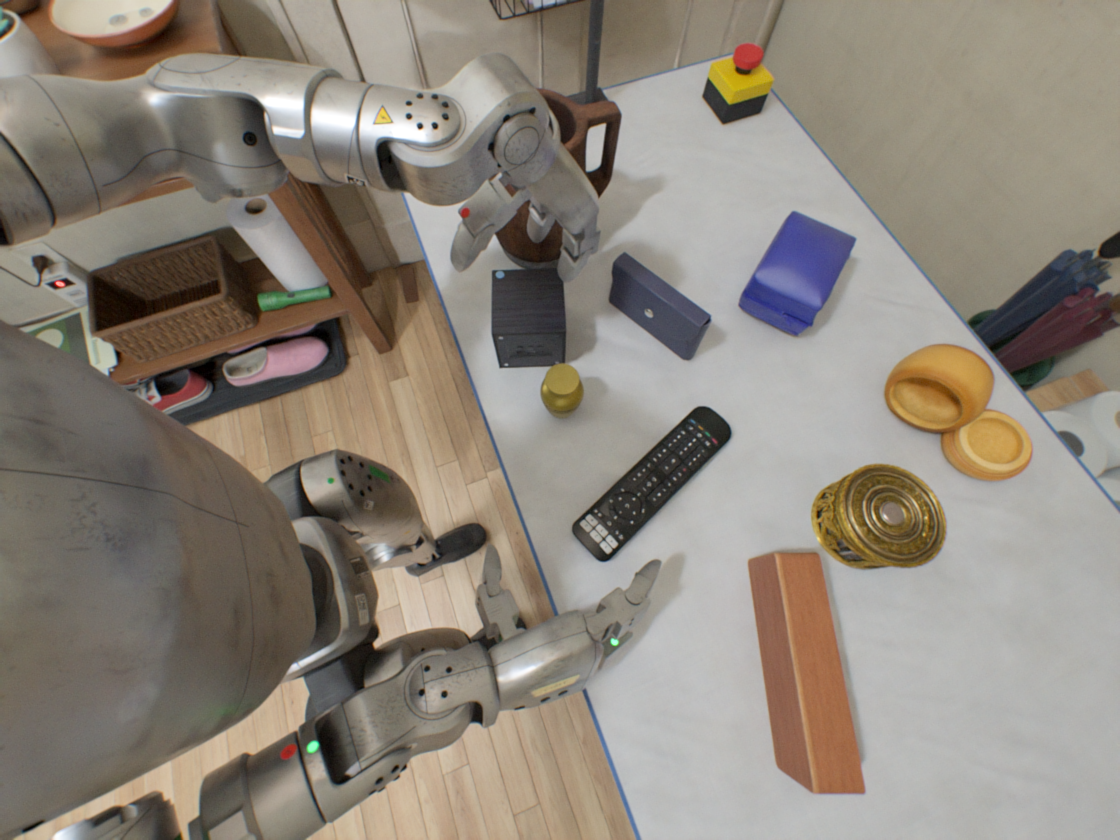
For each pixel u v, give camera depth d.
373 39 0.984
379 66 1.031
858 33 1.090
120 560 0.191
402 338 1.425
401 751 0.319
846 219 0.677
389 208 1.331
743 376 0.587
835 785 0.376
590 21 0.639
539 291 0.537
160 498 0.223
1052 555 0.508
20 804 0.149
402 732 0.318
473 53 1.090
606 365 0.593
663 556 0.509
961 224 1.022
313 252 1.004
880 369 0.590
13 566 0.159
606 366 0.592
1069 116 0.805
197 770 1.031
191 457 0.277
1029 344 0.789
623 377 0.587
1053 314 0.737
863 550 0.450
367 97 0.285
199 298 1.224
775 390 0.580
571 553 0.510
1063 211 0.854
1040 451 0.551
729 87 0.704
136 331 1.072
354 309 1.198
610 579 0.500
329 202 1.268
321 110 0.286
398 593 1.163
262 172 0.316
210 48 0.682
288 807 0.283
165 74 0.275
